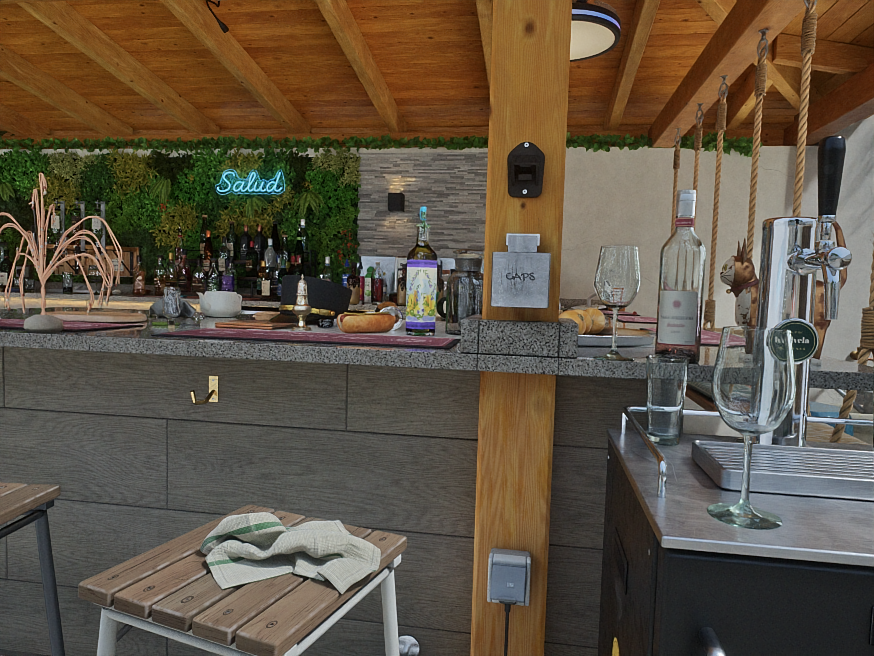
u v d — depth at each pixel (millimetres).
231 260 4406
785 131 4231
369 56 3818
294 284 1727
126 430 1419
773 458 809
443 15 3419
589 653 1283
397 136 4679
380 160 4528
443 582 1323
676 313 1052
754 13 2228
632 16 3335
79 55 4089
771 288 915
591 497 1263
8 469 1474
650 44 3597
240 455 1378
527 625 1156
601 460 1255
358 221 4578
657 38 3531
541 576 1147
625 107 4420
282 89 4426
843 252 769
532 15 1088
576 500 1268
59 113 5077
